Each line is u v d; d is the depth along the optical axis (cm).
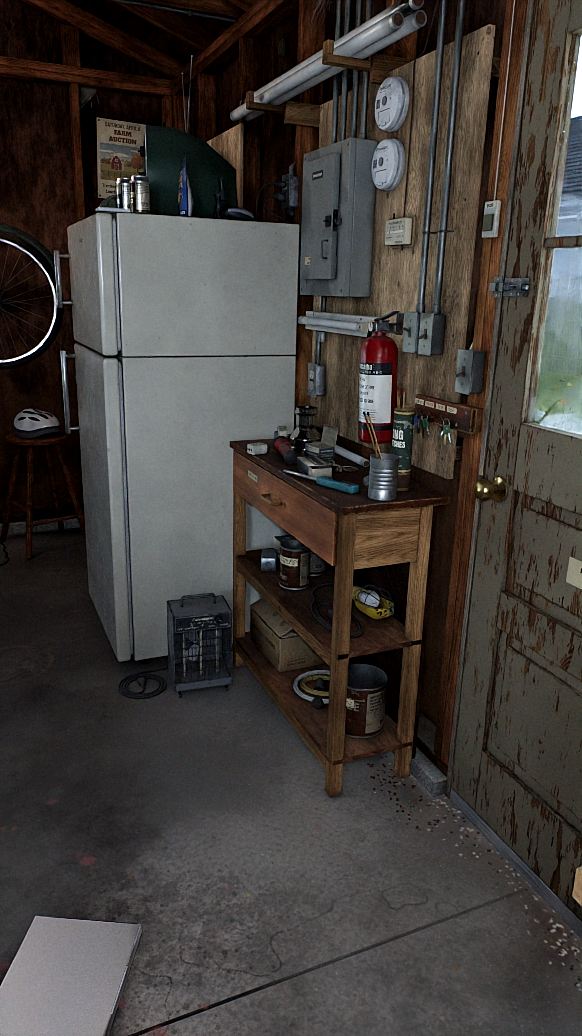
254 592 290.7
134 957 160.0
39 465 433.1
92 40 383.7
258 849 191.6
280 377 269.6
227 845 192.7
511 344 170.2
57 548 404.0
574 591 160.2
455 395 188.4
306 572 240.1
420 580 202.4
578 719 162.8
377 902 176.1
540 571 169.5
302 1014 148.5
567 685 165.4
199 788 214.2
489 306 175.7
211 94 358.4
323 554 197.3
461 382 181.1
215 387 260.7
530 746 178.5
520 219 163.7
